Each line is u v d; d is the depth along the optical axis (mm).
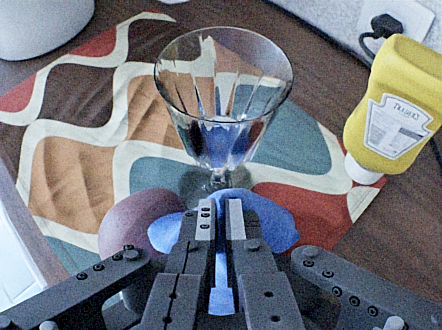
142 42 412
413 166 327
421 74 194
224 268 153
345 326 89
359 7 372
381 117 242
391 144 256
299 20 442
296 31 434
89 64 391
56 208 291
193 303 78
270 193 307
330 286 92
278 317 73
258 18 446
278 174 317
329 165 324
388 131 248
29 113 350
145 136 336
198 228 126
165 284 85
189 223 138
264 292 82
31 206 291
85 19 420
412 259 273
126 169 316
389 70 208
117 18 443
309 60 404
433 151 338
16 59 390
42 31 370
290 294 80
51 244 273
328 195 307
